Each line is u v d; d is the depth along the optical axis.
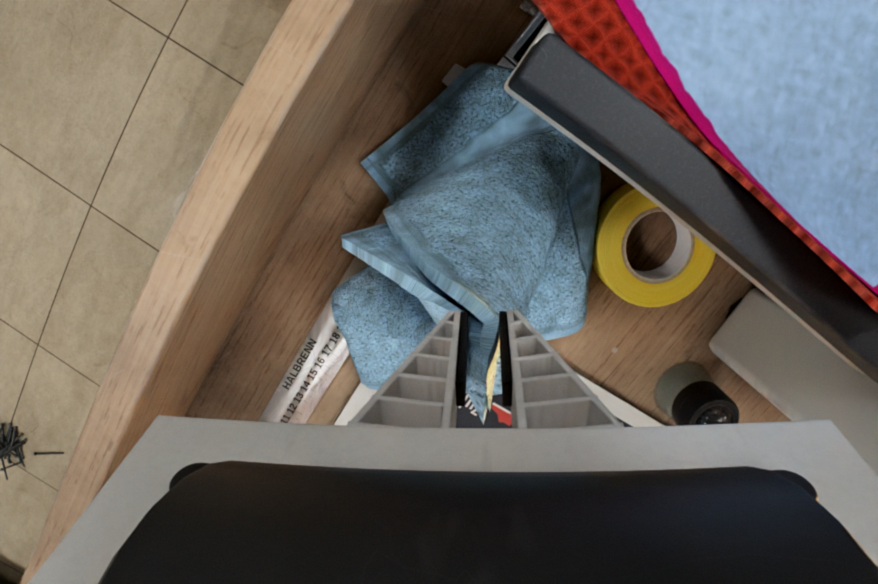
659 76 0.162
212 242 0.180
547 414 0.100
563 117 0.151
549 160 0.234
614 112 0.146
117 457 0.215
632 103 0.145
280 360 0.334
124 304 1.268
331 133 0.259
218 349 0.325
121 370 0.195
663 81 0.162
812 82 0.160
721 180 0.150
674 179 0.150
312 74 0.167
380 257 0.178
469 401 0.334
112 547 0.050
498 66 0.266
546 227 0.217
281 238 0.309
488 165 0.227
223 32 1.083
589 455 0.060
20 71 1.109
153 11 1.071
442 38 0.278
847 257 0.175
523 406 0.098
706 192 0.151
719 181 0.150
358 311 0.245
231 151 0.171
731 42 0.158
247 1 1.064
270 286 0.320
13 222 1.214
